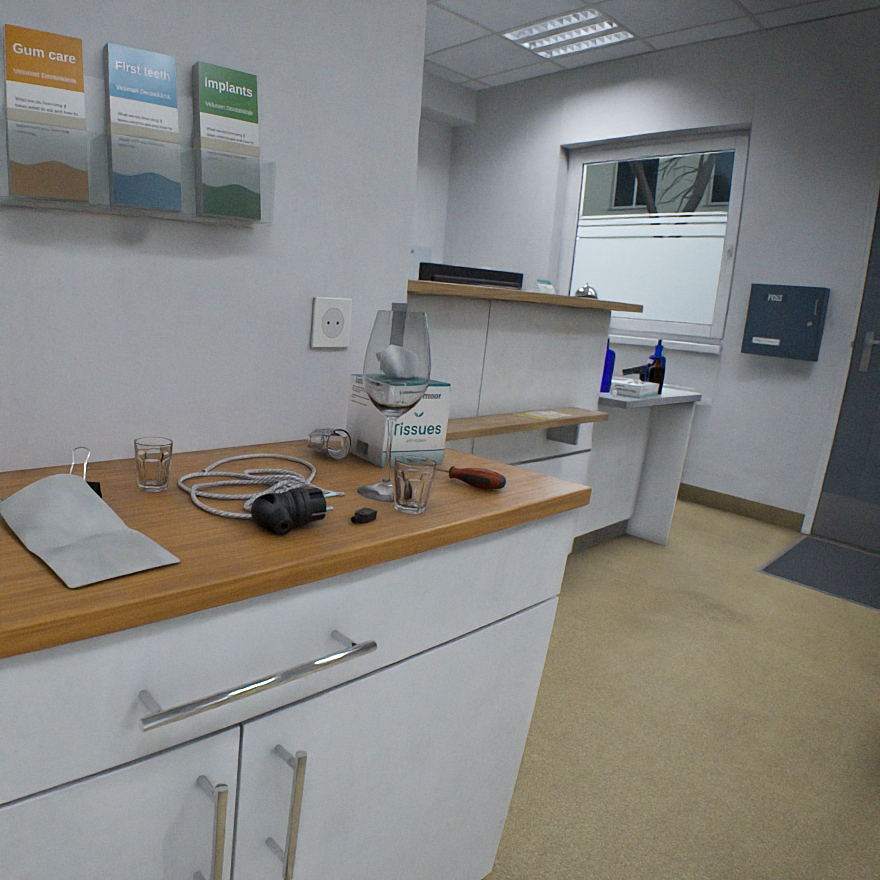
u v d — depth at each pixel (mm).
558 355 2117
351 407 993
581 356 2201
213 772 602
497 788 946
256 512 647
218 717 588
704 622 2080
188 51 833
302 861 717
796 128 2835
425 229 4807
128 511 698
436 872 911
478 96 4495
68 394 859
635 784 1327
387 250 1101
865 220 2631
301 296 1025
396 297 1137
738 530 3045
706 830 1177
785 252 2974
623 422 2679
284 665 618
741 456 3276
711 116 3186
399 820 809
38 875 522
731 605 2206
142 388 915
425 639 736
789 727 1488
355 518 678
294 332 1034
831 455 2877
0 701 467
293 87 930
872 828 1130
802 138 2819
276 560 580
